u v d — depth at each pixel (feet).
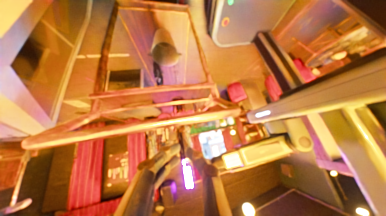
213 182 0.254
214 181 0.257
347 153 0.891
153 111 1.232
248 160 1.320
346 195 6.473
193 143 9.037
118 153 7.852
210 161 1.512
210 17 1.892
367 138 0.769
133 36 1.845
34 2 0.374
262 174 9.531
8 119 0.507
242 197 8.437
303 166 7.534
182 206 7.407
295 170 8.175
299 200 7.161
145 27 1.740
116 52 2.594
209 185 0.247
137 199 0.169
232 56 3.747
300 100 0.910
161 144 8.782
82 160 6.712
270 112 1.323
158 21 1.691
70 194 6.020
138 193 0.179
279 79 1.808
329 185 6.079
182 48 2.378
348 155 0.886
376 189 0.739
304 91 0.869
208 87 1.039
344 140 0.900
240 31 1.989
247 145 1.456
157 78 2.467
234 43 2.278
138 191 0.183
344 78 0.604
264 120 1.497
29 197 5.344
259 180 9.260
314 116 1.444
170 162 0.396
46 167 6.372
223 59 3.828
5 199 4.514
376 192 0.740
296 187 8.210
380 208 0.727
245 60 4.140
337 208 5.764
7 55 0.314
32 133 0.837
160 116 1.577
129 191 0.183
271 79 4.687
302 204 6.771
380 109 0.544
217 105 9.185
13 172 4.474
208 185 0.248
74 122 0.570
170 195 6.545
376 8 0.723
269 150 1.304
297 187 8.127
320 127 1.386
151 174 0.243
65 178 6.575
